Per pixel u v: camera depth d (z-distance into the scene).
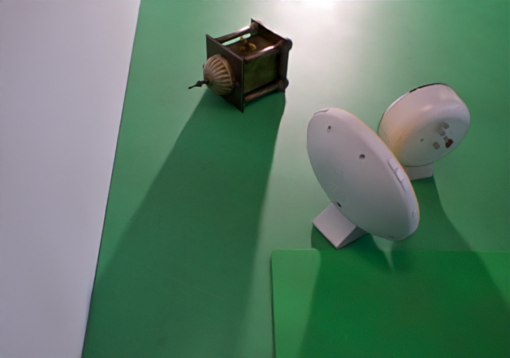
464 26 1.074
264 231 0.652
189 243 0.635
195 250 0.627
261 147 0.772
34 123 0.410
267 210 0.679
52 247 0.444
